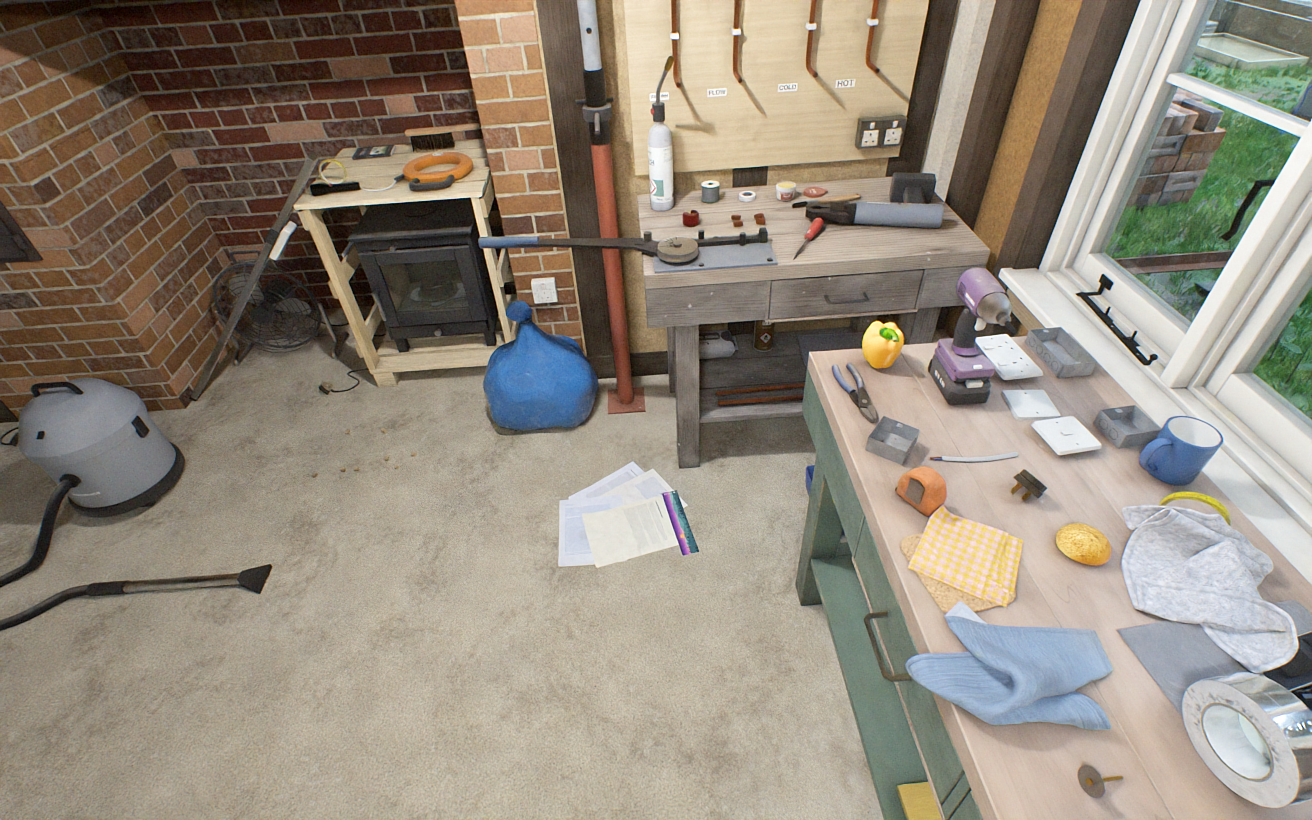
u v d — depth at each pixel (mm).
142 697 1780
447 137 2558
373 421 2612
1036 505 1112
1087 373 1361
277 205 2937
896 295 1865
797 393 2251
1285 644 887
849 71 1991
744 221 1998
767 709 1668
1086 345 1474
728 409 2206
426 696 1740
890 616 1077
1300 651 885
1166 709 849
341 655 1844
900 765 1340
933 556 1035
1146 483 1136
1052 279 1681
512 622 1895
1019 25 1695
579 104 1879
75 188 2271
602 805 1520
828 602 1632
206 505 2311
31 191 2120
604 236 2130
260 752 1652
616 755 1602
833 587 1664
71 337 2483
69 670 1853
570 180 2185
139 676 1827
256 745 1666
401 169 2441
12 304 2380
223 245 3048
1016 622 952
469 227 2443
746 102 2034
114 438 2115
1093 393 1320
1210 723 793
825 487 1552
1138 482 1139
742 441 2415
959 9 1923
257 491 2350
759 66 1969
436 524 2190
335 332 3094
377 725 1689
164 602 2010
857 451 1231
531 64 1953
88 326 2456
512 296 3111
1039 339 1458
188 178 2839
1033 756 814
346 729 1685
